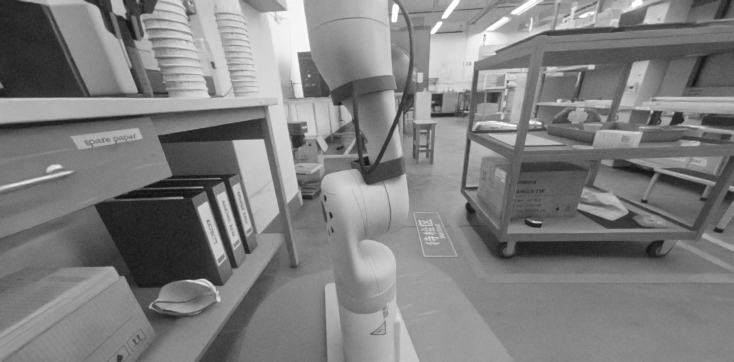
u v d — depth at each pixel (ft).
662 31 2.247
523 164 3.677
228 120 2.042
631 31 2.407
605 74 9.049
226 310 2.147
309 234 4.319
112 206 2.102
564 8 17.661
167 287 1.992
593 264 3.267
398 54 13.840
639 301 2.675
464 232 4.159
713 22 2.337
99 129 1.076
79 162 1.004
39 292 1.435
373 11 0.721
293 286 1.828
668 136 3.078
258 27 3.802
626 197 5.186
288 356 1.327
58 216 0.936
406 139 13.352
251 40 3.591
